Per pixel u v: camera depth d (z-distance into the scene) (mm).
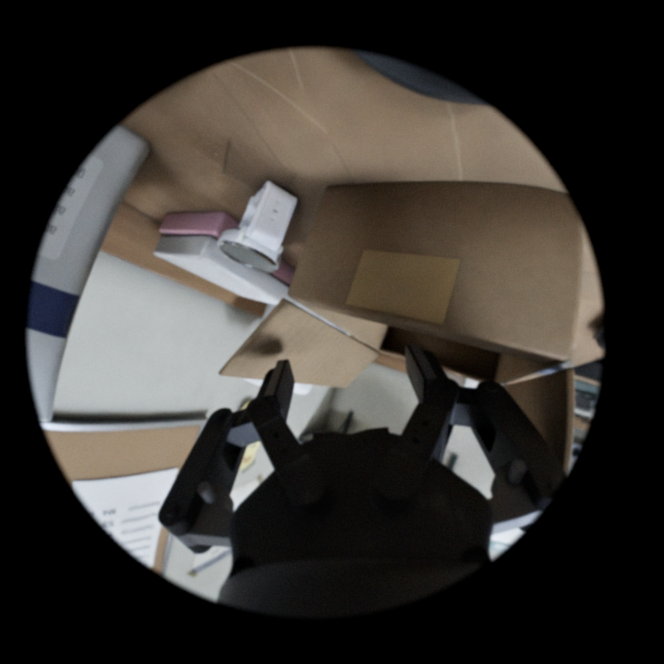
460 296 101
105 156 133
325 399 1063
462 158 98
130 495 403
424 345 301
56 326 136
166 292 402
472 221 104
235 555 65
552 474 63
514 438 79
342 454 91
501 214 99
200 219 248
